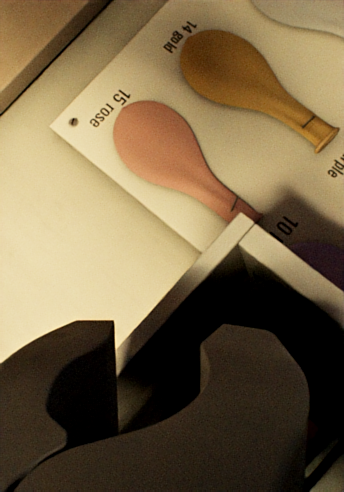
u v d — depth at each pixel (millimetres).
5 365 194
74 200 494
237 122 479
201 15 509
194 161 471
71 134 500
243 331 227
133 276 470
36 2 522
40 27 515
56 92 522
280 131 472
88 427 212
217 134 479
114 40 526
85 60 526
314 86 477
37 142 513
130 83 503
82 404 206
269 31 495
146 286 466
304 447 174
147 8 529
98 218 487
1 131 521
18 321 476
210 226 461
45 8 519
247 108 481
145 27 515
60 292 476
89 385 209
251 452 158
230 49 491
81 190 495
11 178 508
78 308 471
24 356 200
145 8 530
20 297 480
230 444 160
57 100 520
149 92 498
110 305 467
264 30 496
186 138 478
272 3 496
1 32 520
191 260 466
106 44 527
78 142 497
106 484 149
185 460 156
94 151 493
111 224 484
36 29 515
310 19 487
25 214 498
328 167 458
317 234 447
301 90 478
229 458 156
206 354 202
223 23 504
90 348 207
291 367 196
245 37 497
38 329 471
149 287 466
